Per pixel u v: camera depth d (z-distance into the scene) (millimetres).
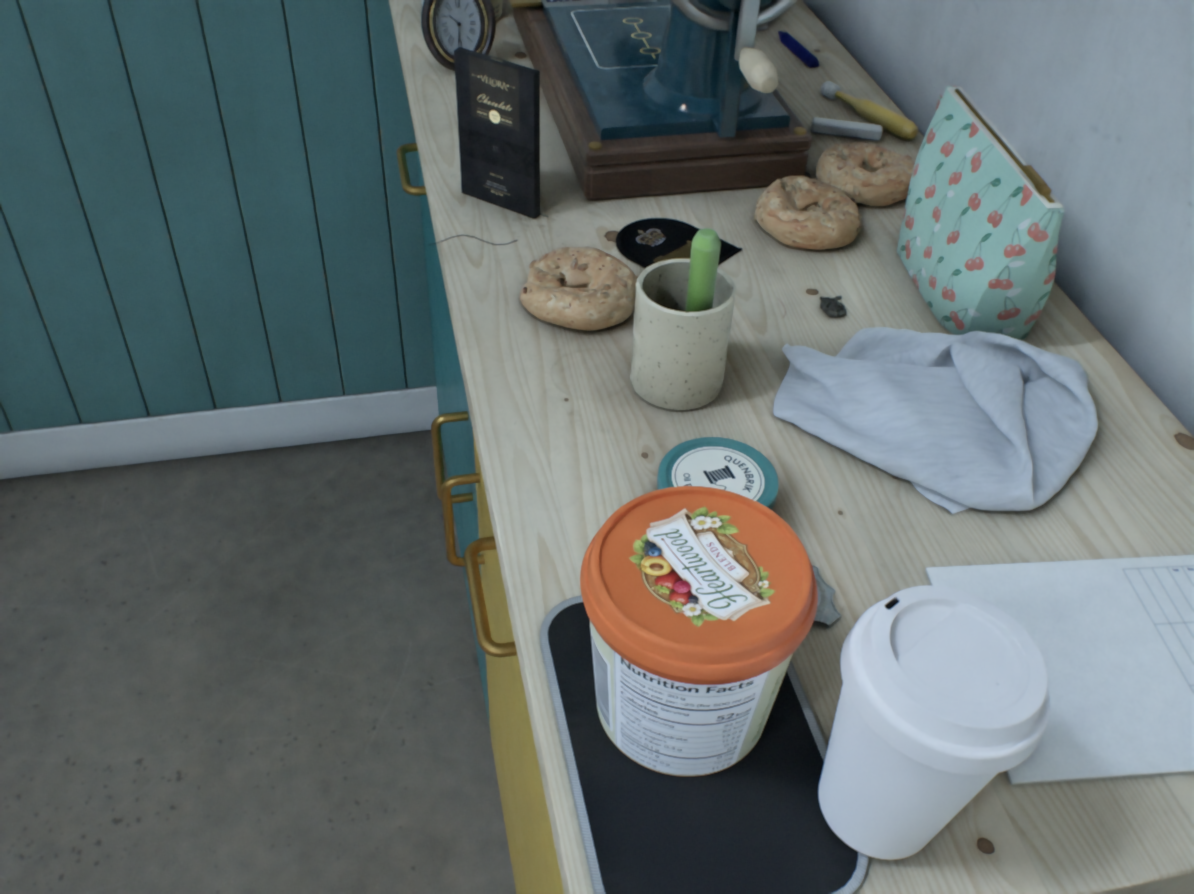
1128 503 740
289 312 1822
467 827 1475
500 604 1022
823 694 620
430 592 1768
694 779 574
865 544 705
